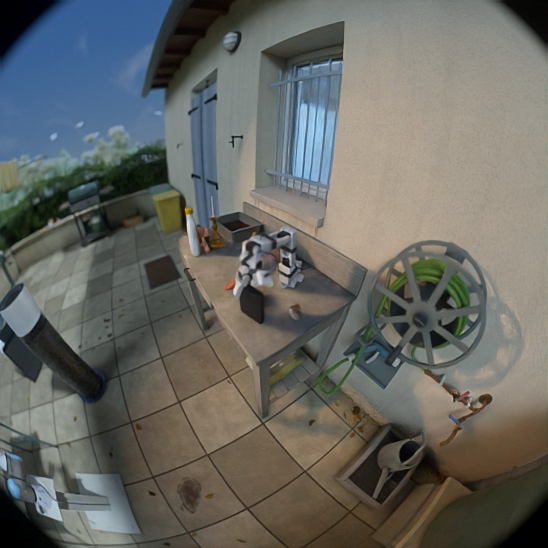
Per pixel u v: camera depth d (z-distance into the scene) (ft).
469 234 1.363
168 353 4.442
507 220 0.974
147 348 4.436
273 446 2.962
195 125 5.702
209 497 1.915
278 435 3.160
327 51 1.975
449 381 1.834
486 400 1.287
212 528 1.360
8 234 4.911
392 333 2.525
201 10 1.730
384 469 2.019
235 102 3.481
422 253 1.325
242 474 2.431
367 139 1.877
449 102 0.958
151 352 4.366
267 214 3.576
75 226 8.507
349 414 3.505
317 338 4.111
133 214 11.066
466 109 0.862
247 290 1.924
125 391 3.341
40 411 1.759
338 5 0.907
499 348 1.215
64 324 4.285
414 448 2.131
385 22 0.785
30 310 1.572
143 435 2.653
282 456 2.794
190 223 2.805
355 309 2.995
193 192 7.992
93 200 7.608
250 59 2.545
